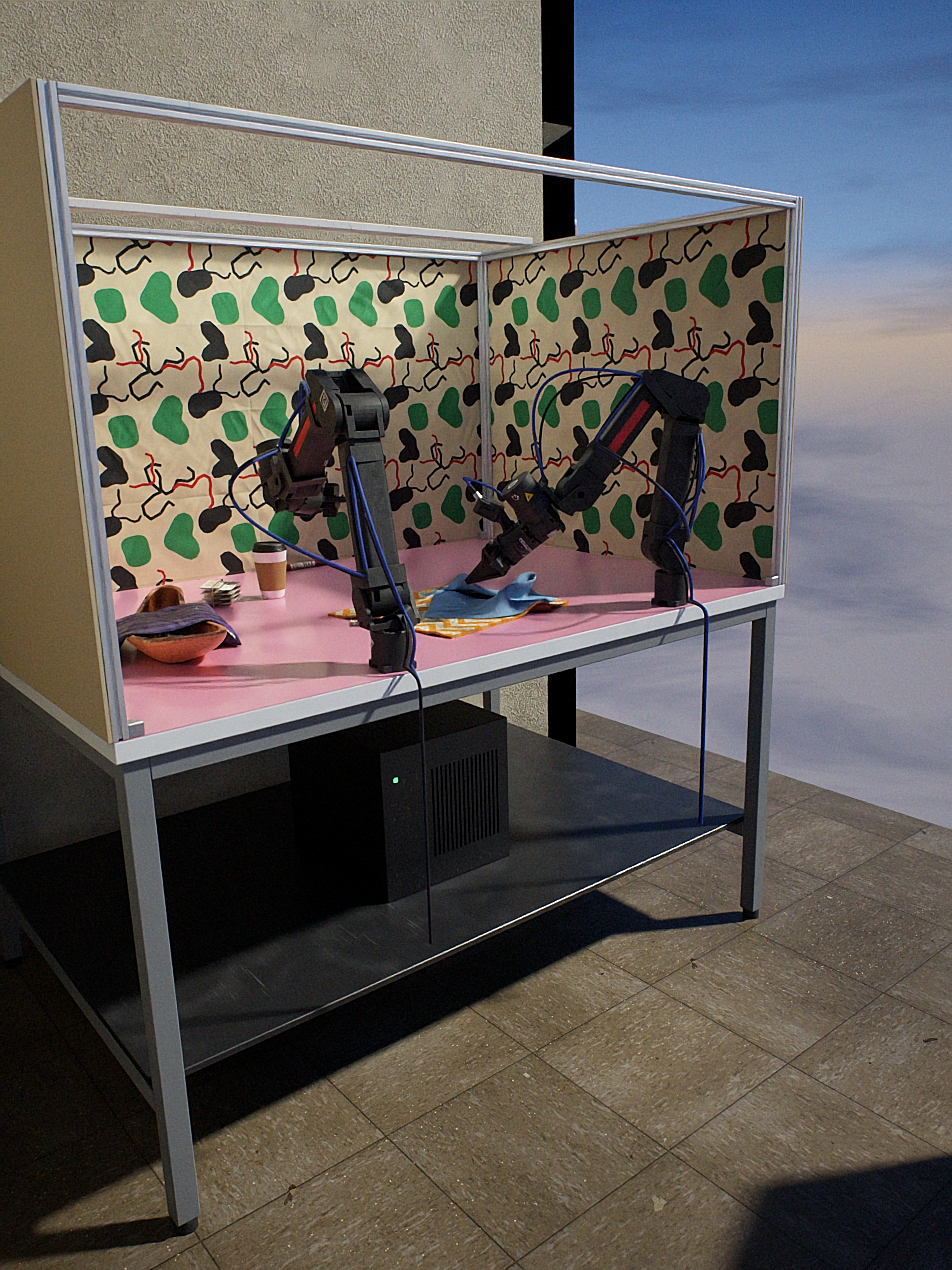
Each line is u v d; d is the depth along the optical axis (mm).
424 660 1507
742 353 1976
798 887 2282
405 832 1796
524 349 2458
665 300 2100
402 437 2462
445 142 1330
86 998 1546
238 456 2202
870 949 2028
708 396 1724
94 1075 1711
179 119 1112
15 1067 1736
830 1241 1344
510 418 2541
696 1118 1577
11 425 1272
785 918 2153
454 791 1853
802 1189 1432
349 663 1501
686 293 2056
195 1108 1627
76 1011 1891
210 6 2086
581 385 2330
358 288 2316
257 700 1334
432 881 1857
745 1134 1541
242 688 1389
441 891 1839
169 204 2104
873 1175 1454
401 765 1765
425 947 1657
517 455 2544
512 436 2547
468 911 1766
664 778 2925
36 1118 1612
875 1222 1372
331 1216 1407
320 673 1452
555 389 2398
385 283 2358
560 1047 1755
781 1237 1353
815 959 1999
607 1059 1721
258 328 2180
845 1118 1568
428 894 1479
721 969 1974
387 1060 1733
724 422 2037
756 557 2033
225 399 2161
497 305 2507
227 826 2134
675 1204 1413
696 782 2890
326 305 2273
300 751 1968
